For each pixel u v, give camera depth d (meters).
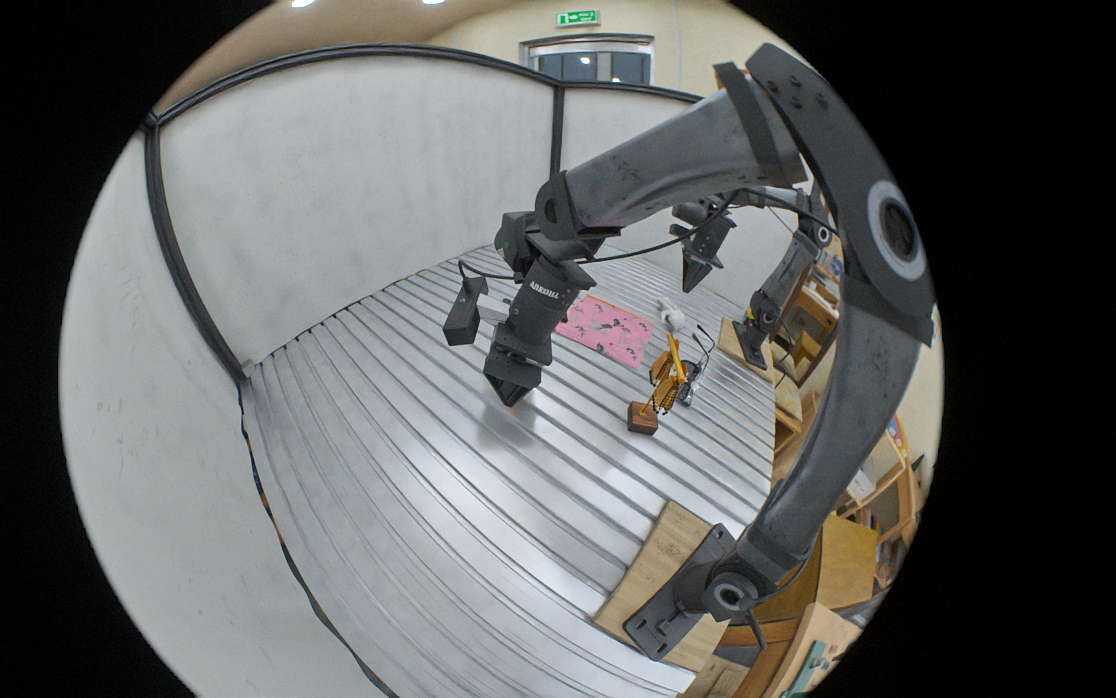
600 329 0.545
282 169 0.308
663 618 0.177
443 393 0.437
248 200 0.291
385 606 0.213
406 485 0.323
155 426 0.107
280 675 0.058
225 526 0.154
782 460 0.946
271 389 0.428
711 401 0.414
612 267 0.789
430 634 0.196
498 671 0.173
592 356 0.492
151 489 0.069
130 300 0.080
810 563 0.388
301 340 0.534
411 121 0.433
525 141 0.709
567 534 0.282
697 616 0.164
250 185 0.275
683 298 0.681
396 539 0.282
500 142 0.648
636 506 0.304
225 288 0.342
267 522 0.244
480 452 0.359
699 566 0.195
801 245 0.276
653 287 0.711
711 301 0.691
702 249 0.426
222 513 0.161
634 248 0.884
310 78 0.193
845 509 0.666
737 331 0.542
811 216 0.081
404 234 0.636
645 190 0.124
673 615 0.179
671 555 0.236
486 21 0.691
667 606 0.187
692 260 0.449
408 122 0.431
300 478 0.324
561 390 0.435
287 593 0.171
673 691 0.113
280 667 0.066
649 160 0.106
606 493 0.315
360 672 0.142
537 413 0.419
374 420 0.397
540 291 0.275
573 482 0.328
